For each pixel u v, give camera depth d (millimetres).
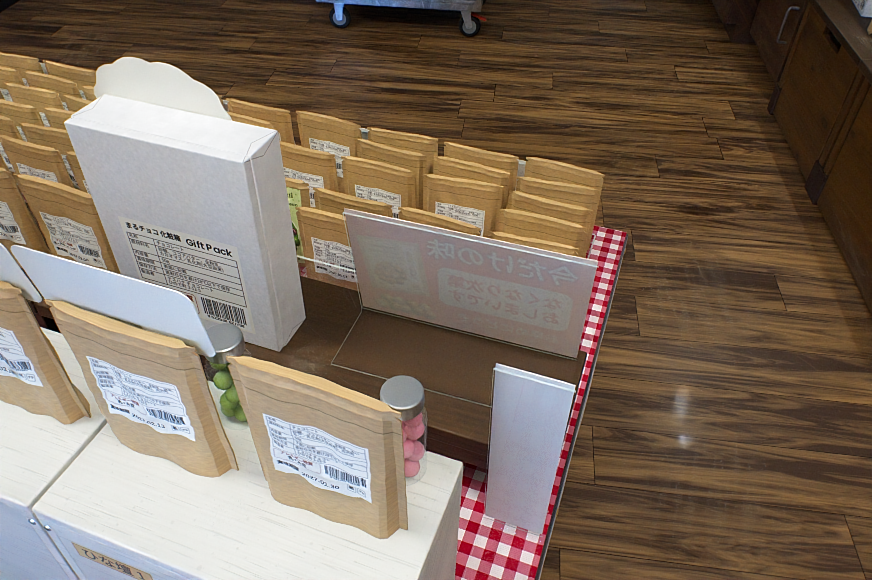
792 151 2441
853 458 1515
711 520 1401
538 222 769
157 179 553
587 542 1362
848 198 2014
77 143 559
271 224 568
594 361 777
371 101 2712
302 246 816
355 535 415
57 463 449
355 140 930
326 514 416
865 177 1930
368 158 895
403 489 385
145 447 449
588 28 3285
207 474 441
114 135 538
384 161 886
